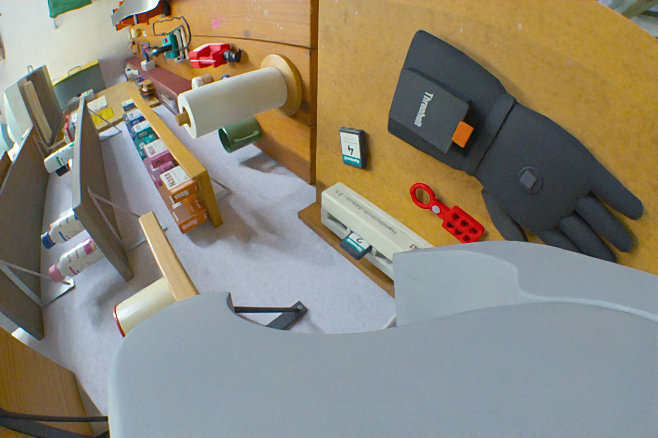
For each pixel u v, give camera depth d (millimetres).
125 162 745
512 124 189
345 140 400
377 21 266
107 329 370
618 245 142
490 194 241
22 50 984
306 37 411
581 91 140
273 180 662
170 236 530
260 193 628
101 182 561
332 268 484
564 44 132
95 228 344
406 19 239
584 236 170
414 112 246
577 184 157
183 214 510
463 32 202
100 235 356
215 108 421
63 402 219
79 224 401
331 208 460
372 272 455
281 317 409
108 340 356
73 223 392
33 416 125
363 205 436
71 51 1348
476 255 56
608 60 104
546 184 180
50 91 1034
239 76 453
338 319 415
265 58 504
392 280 443
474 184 282
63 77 1240
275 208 592
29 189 508
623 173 132
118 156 775
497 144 209
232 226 553
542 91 172
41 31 1034
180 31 794
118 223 553
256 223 560
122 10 861
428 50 216
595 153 152
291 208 593
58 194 639
